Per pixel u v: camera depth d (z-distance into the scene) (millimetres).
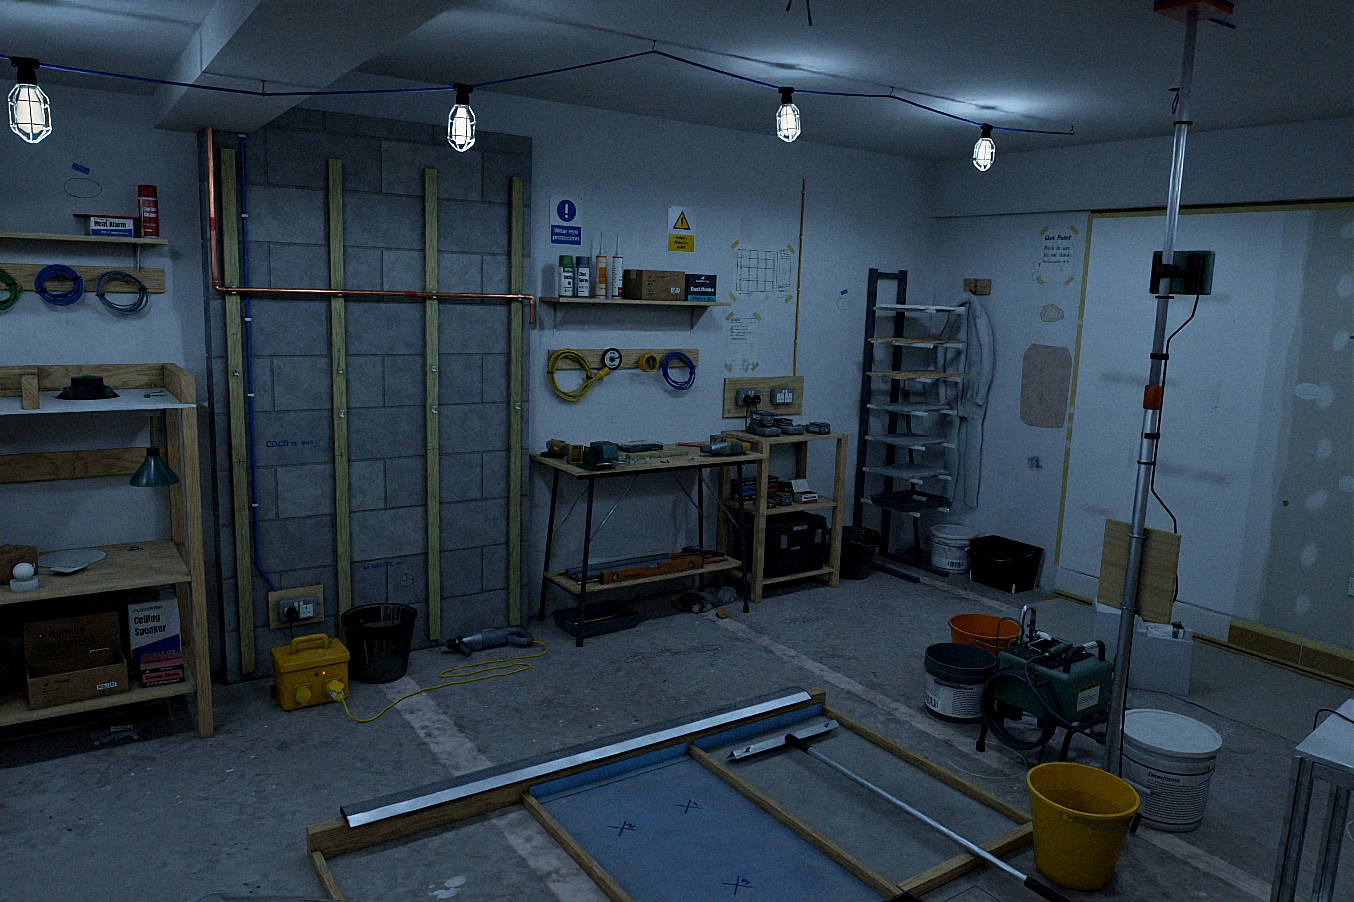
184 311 3727
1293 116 4131
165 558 3514
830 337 5701
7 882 2559
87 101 3437
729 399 5316
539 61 3683
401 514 4196
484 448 4373
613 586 4567
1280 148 4309
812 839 2897
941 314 6112
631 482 4546
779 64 3601
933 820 2938
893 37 3166
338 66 2450
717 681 4116
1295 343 4383
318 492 3977
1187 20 2663
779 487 5522
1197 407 4783
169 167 3621
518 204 4256
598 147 4642
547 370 4670
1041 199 5363
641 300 4658
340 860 2735
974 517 5997
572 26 3172
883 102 4227
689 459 4678
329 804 3029
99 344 3579
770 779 3286
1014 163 5494
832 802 3147
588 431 4854
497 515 4461
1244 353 4576
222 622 3885
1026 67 3493
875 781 3294
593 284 4742
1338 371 4240
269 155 3671
